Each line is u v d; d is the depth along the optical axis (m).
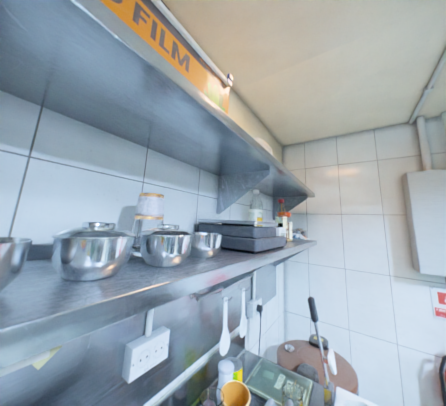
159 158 0.631
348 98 1.111
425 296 1.135
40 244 0.371
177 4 0.672
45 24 0.223
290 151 1.771
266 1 0.650
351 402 0.643
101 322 0.199
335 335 1.341
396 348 1.163
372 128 1.425
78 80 0.312
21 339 0.152
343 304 1.347
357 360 1.253
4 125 0.350
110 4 0.265
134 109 0.387
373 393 1.184
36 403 0.360
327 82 0.997
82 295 0.212
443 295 1.094
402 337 1.158
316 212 1.553
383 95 1.073
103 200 0.481
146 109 0.385
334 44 0.790
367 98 1.104
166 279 0.285
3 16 0.216
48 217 0.392
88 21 0.217
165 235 0.346
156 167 0.619
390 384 1.151
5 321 0.154
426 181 1.121
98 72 0.293
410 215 1.163
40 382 0.366
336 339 1.334
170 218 0.652
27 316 0.163
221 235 0.488
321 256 1.477
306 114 1.289
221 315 0.853
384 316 1.218
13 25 0.226
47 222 0.390
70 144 0.431
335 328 1.348
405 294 1.183
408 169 1.281
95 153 0.473
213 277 0.358
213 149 0.578
